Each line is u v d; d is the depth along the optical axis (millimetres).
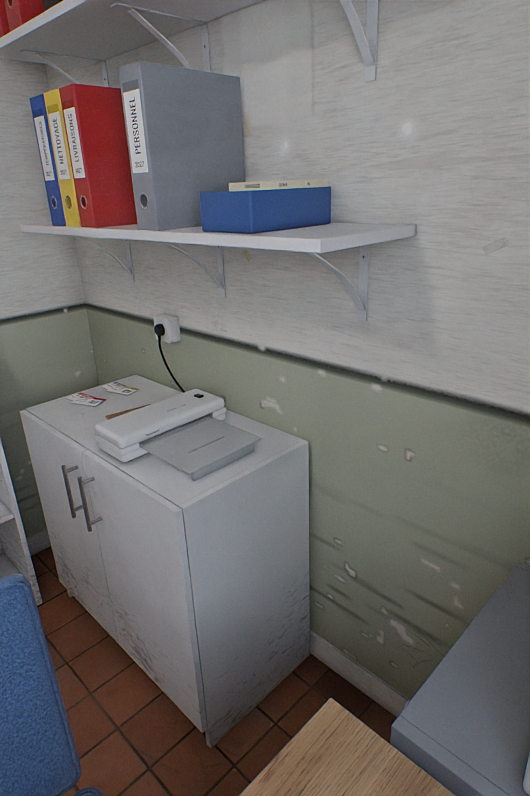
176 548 1165
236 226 989
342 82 1043
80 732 1481
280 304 1345
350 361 1237
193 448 1310
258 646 1467
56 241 1982
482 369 1011
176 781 1348
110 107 1273
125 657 1713
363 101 1023
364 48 963
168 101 1083
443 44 891
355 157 1071
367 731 706
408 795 631
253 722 1488
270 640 1504
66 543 1741
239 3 1121
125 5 1097
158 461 1329
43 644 815
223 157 1225
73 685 1624
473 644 855
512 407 991
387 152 1019
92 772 1378
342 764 668
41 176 1888
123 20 1200
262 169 1255
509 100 846
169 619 1311
